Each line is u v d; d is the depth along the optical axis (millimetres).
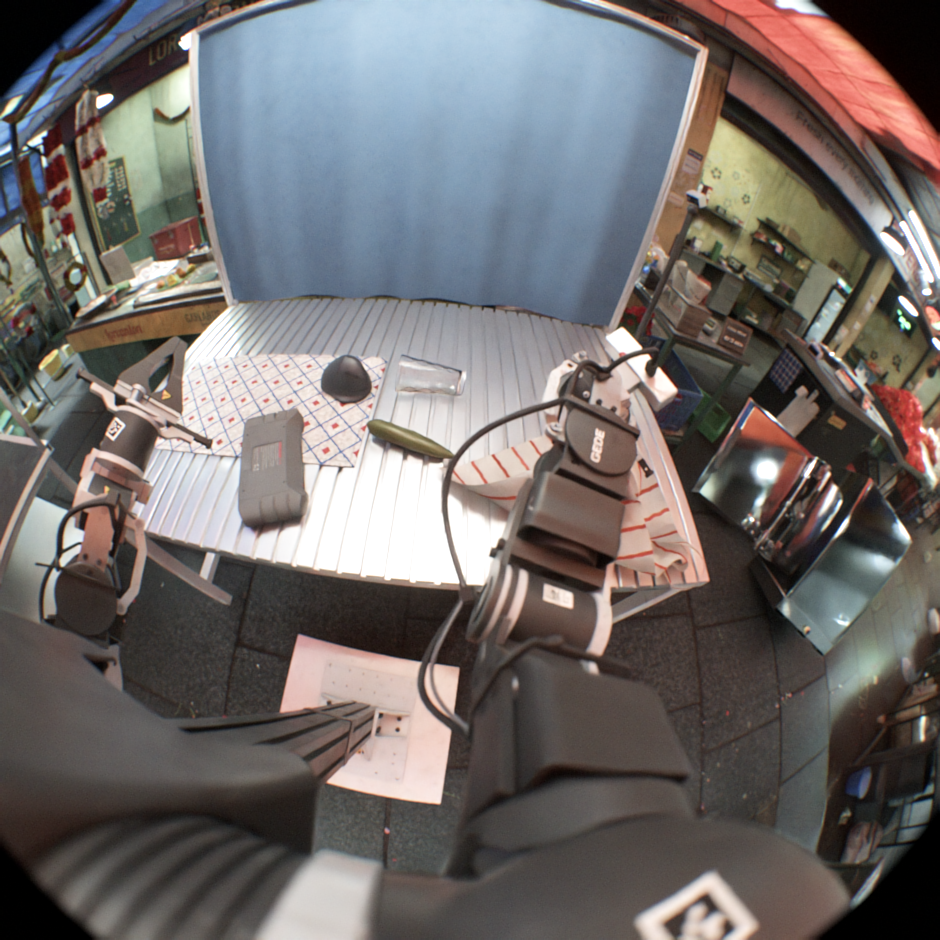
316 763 193
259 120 445
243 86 336
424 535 516
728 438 1335
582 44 291
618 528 215
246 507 464
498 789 67
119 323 1042
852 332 1543
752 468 1269
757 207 2392
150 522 460
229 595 1033
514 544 220
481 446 632
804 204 1937
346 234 774
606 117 456
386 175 654
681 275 1049
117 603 178
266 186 622
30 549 698
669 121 415
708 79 576
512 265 876
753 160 1851
